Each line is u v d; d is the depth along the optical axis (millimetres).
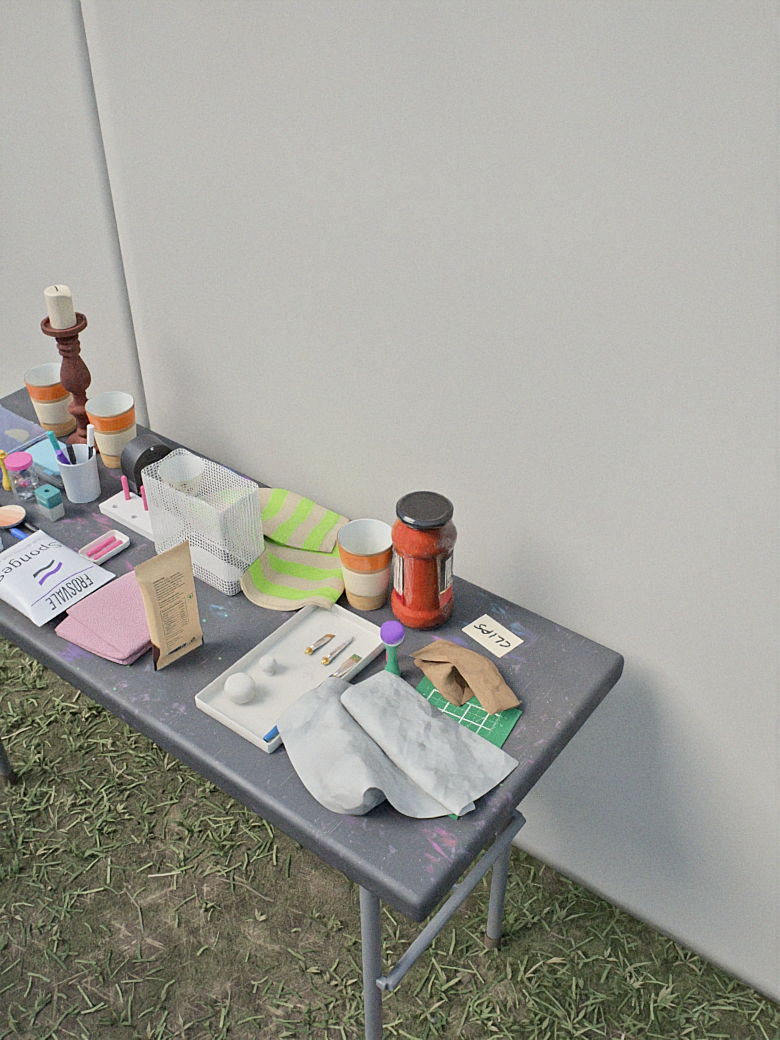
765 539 1172
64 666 1325
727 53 939
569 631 1363
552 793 1658
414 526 1261
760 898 1478
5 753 2030
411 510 1278
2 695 2270
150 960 1766
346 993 1717
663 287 1099
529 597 1469
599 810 1605
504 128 1125
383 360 1416
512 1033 1666
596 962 1764
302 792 1155
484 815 1130
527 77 1078
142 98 1459
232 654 1332
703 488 1194
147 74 1429
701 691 1348
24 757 2130
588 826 1643
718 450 1158
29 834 1978
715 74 955
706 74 960
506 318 1252
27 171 1721
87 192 1646
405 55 1155
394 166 1242
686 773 1445
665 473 1219
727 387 1112
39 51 1547
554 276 1180
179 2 1326
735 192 998
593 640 1428
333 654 1319
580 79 1043
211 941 1799
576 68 1040
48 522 1559
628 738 1481
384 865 1079
